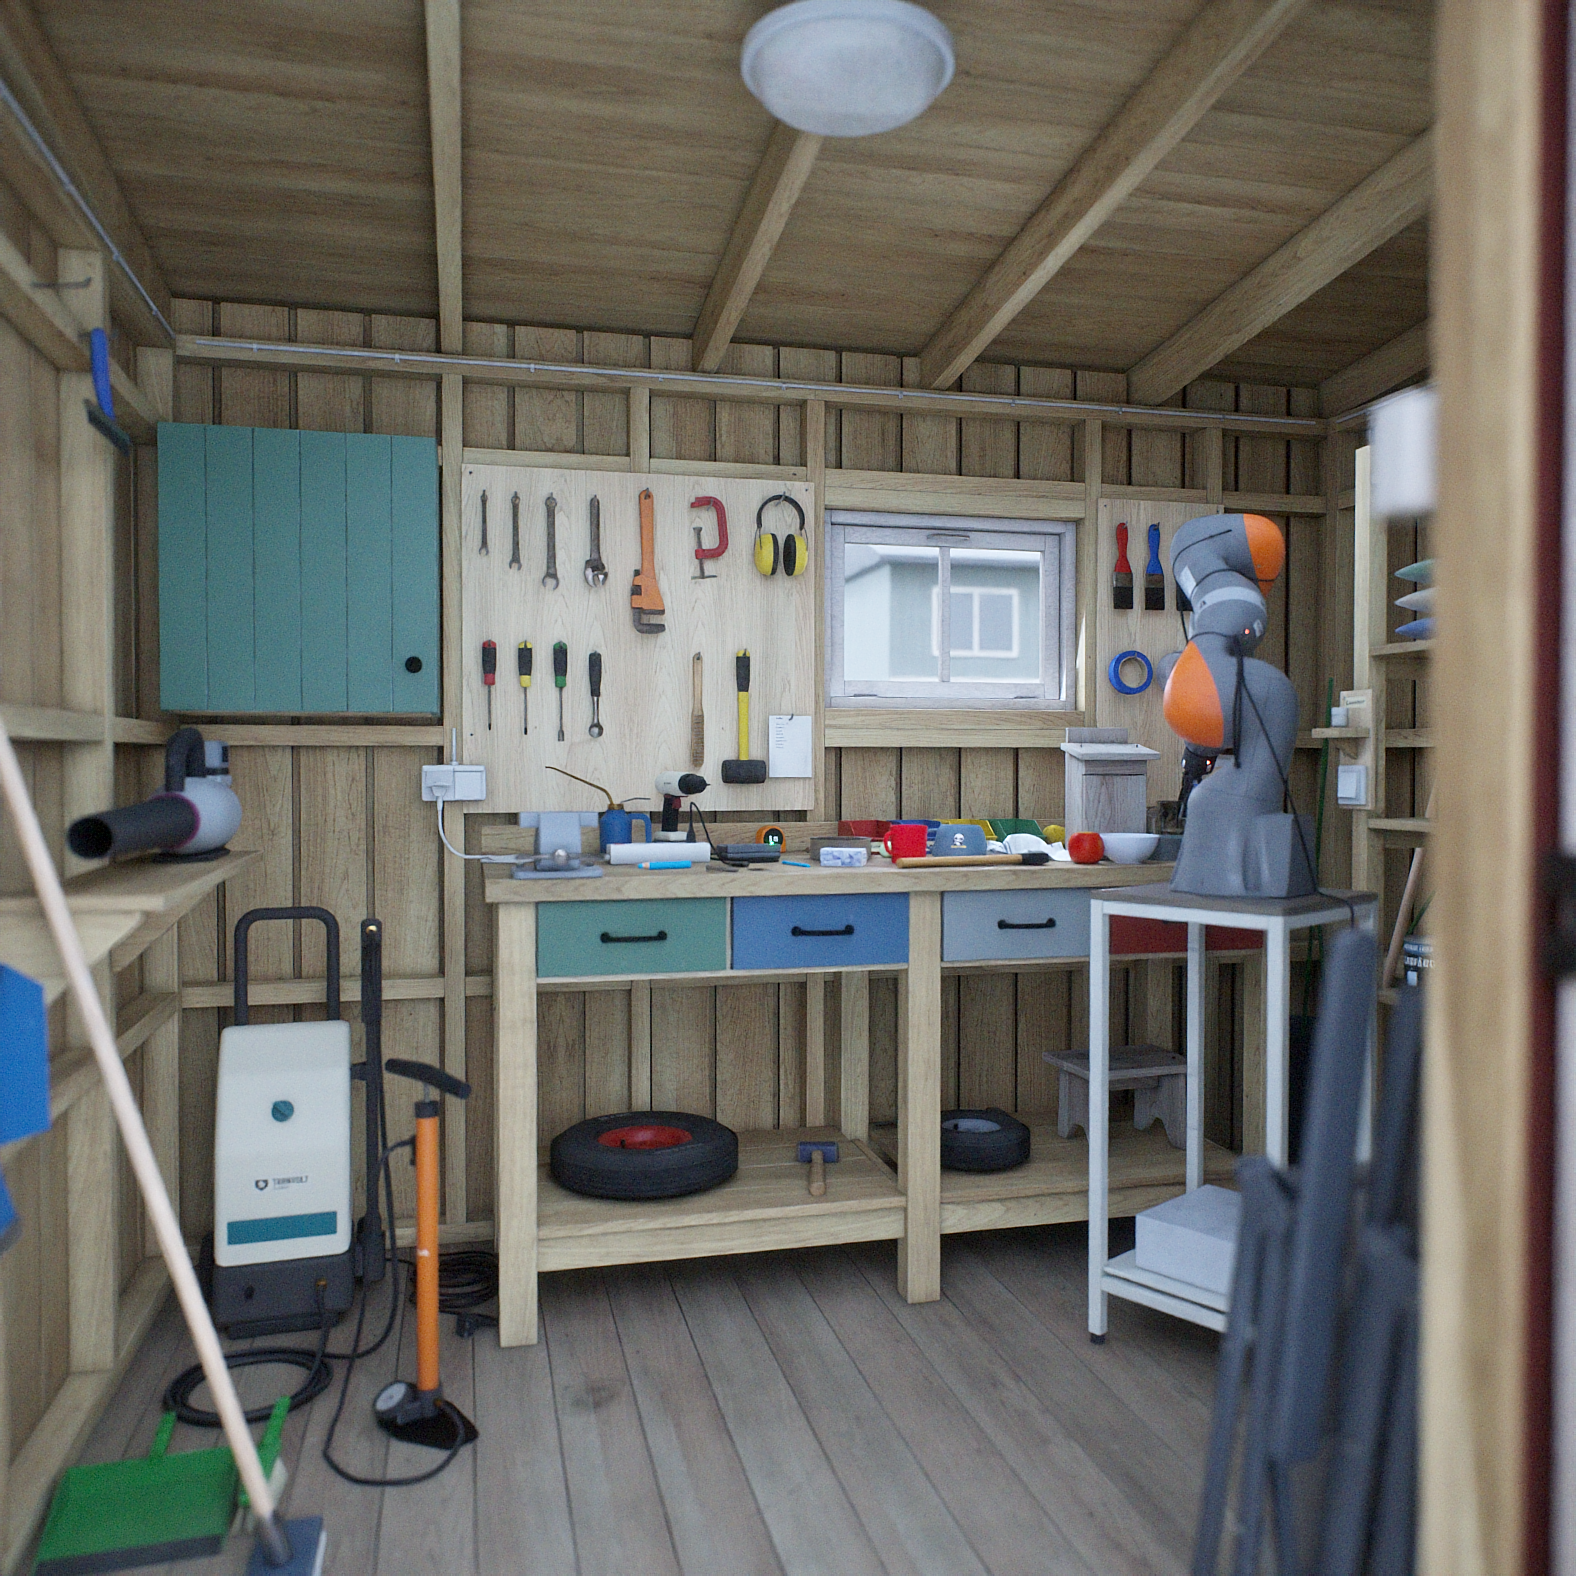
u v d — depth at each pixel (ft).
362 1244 8.744
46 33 6.736
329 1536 6.205
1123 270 9.632
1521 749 2.739
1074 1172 9.374
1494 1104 2.787
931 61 6.253
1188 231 9.081
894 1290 9.078
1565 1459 2.675
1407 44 7.107
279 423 9.757
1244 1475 4.343
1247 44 6.452
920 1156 8.848
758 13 6.722
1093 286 9.876
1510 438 2.737
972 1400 7.523
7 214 6.589
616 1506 6.455
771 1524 6.304
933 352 10.674
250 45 6.870
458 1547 6.119
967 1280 9.252
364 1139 10.004
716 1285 9.162
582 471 10.042
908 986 8.813
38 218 7.001
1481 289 2.813
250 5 6.565
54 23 6.661
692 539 10.261
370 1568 5.960
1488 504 2.796
